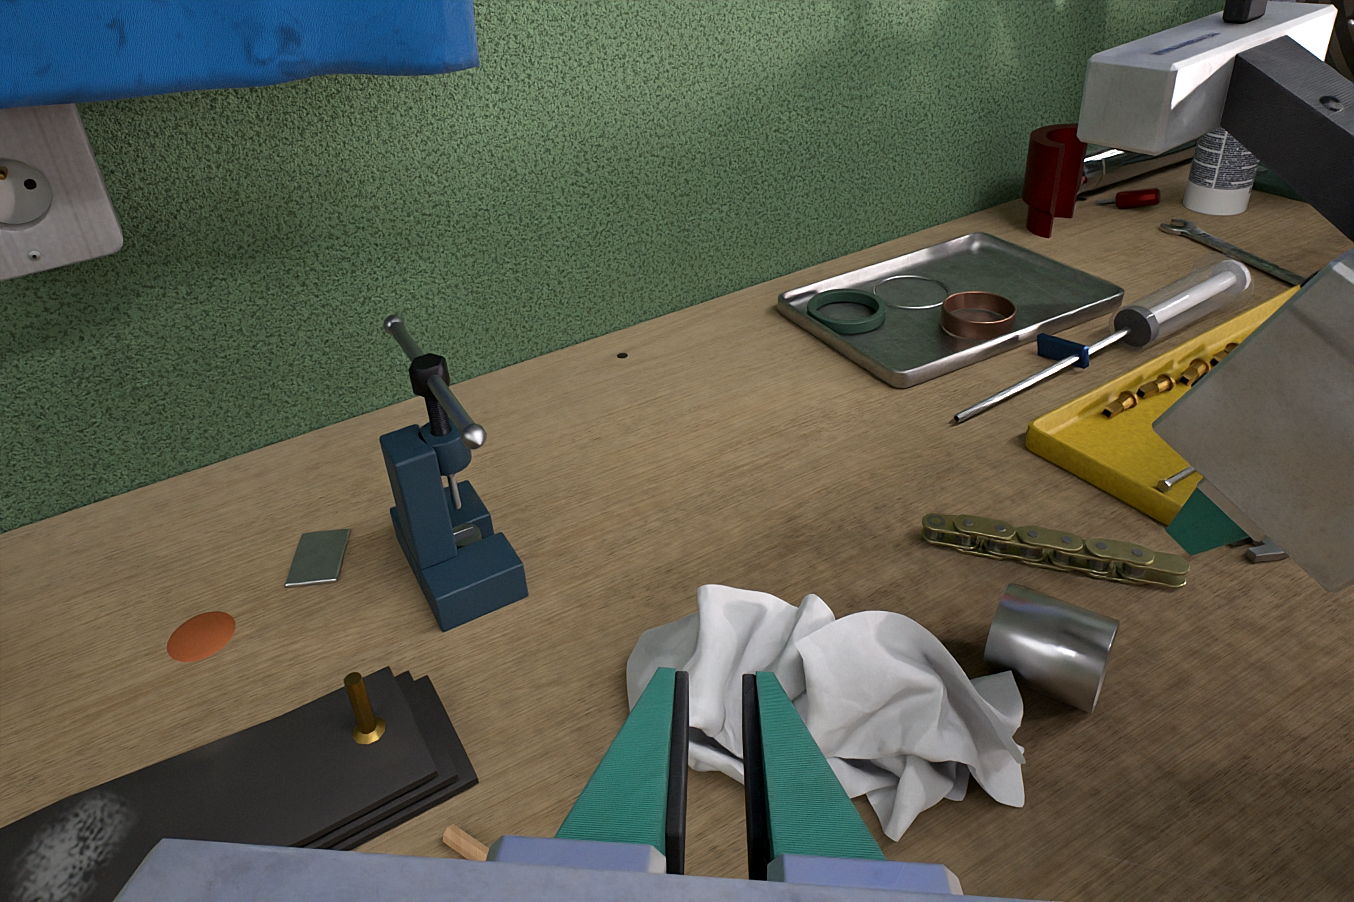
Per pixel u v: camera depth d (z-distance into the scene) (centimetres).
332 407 67.0
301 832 36.6
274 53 46.2
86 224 50.2
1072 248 80.0
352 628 49.0
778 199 77.9
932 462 56.4
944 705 35.6
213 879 7.3
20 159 47.6
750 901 6.9
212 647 48.6
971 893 34.2
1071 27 85.3
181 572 54.3
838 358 68.0
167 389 61.0
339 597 51.2
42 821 38.0
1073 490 52.9
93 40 42.6
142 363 59.6
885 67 77.4
